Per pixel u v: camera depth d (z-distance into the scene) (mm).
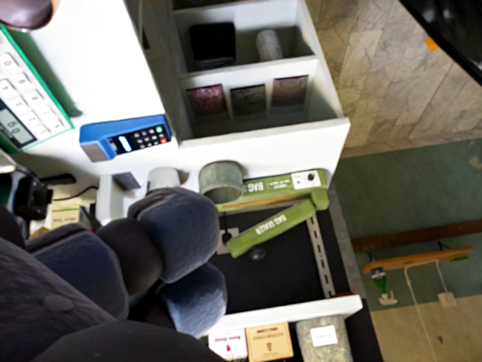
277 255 1203
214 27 1214
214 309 81
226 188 1025
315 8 1692
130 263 62
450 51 582
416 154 2792
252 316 834
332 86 974
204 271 81
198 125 1217
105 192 908
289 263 1189
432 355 2148
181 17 1165
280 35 1282
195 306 76
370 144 2850
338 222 1244
